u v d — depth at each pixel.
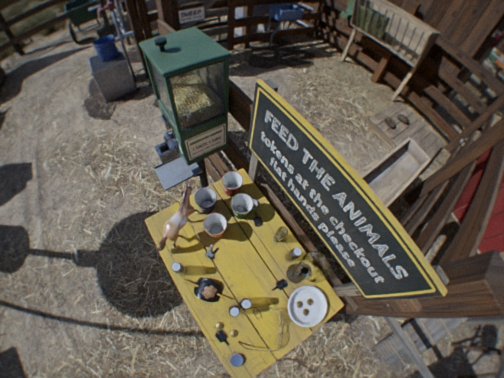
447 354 1.139
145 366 1.101
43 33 3.203
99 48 1.720
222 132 0.810
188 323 1.261
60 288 1.257
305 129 0.416
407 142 1.476
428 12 1.639
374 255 0.399
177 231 0.626
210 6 1.935
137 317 1.245
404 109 2.355
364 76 2.775
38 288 1.227
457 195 0.920
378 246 0.378
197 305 0.633
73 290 1.267
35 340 1.045
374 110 2.389
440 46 1.716
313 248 0.759
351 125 2.203
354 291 0.557
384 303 0.493
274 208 0.869
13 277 1.224
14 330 1.039
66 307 1.203
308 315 0.631
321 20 2.920
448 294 0.319
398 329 0.740
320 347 1.223
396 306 0.451
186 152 0.783
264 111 0.511
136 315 1.250
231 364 0.555
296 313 0.633
